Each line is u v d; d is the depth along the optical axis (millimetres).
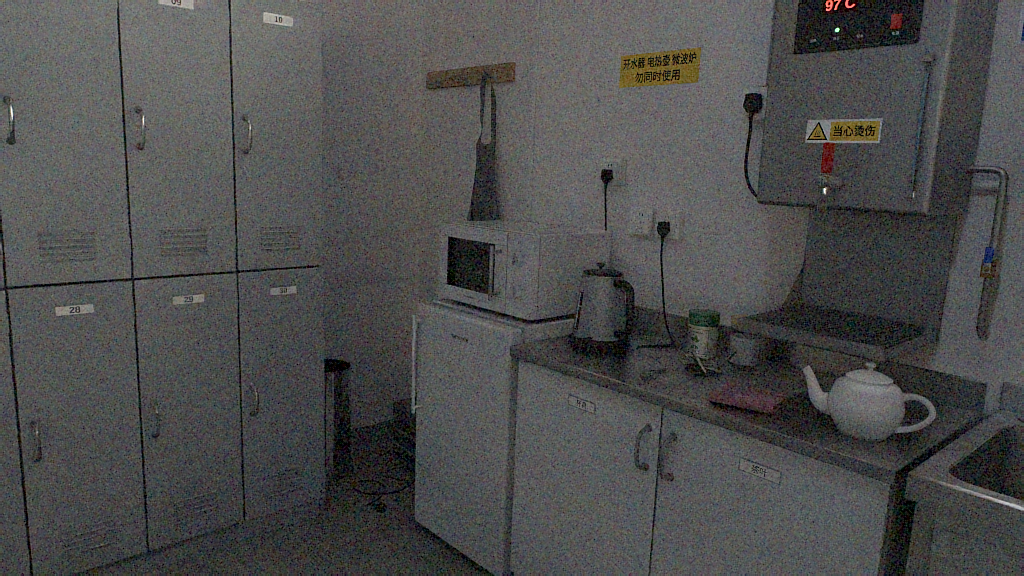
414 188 3150
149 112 1985
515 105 2654
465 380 2208
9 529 1916
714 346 1947
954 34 1353
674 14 2103
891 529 1313
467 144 2889
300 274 2367
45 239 1863
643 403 1692
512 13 2622
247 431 2329
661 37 2144
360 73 2887
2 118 1765
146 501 2148
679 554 1651
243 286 2243
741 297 2020
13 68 1764
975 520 1125
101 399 2018
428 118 3075
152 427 2124
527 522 2052
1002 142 1520
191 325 2154
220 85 2101
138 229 2013
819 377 1811
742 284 2014
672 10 2107
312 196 2352
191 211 2102
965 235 1588
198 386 2198
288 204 2301
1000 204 1485
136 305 2041
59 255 1893
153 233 2041
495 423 2115
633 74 2232
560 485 1934
